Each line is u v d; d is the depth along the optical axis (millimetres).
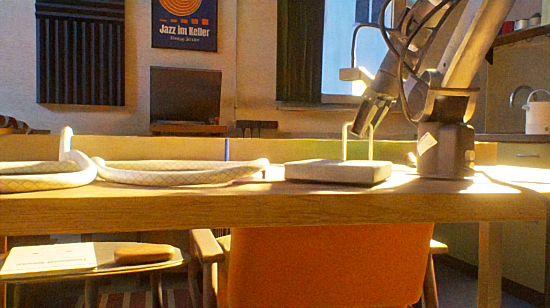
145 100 3257
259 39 3432
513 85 3597
